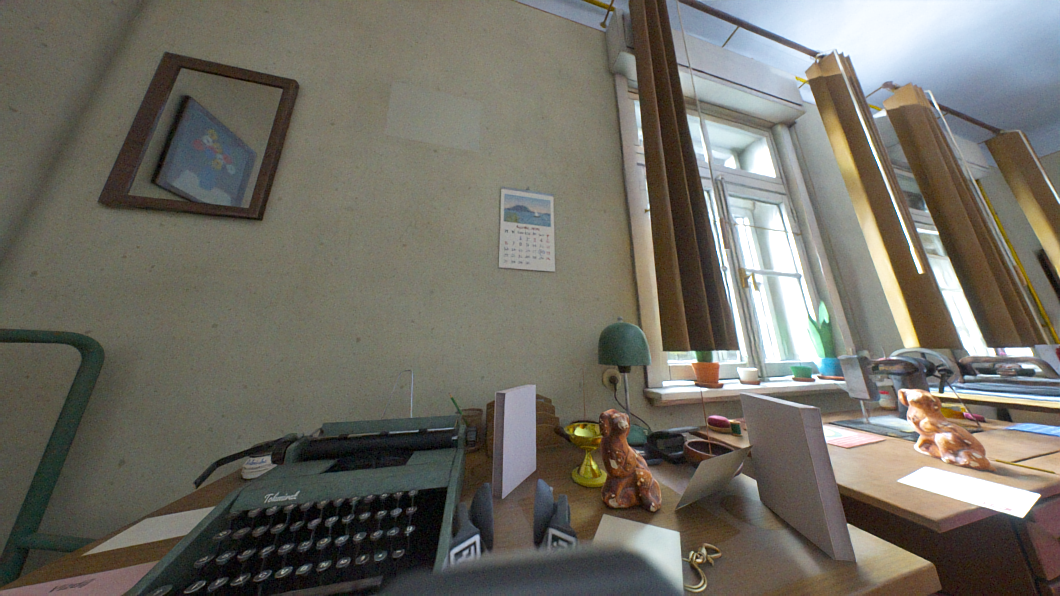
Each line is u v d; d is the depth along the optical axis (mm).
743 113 1551
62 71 669
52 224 636
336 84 918
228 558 259
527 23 1250
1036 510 427
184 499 450
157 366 624
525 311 899
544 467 562
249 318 693
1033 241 2265
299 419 670
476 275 884
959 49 1721
